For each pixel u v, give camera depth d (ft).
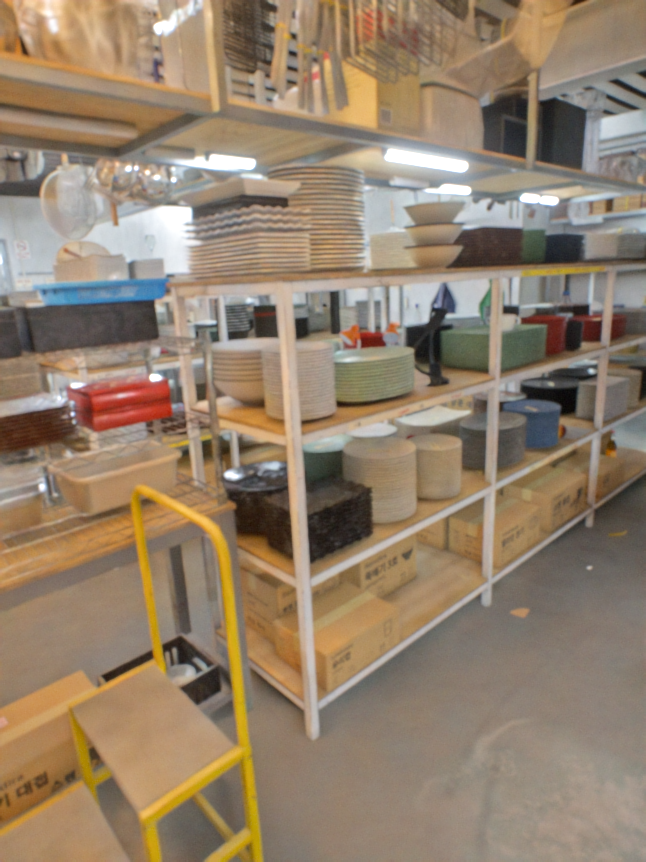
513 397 9.968
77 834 4.105
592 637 7.154
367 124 5.934
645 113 12.463
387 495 6.292
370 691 6.419
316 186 5.640
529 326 8.055
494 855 4.545
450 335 7.613
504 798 5.031
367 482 6.134
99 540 4.901
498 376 7.071
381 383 5.689
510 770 5.310
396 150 6.468
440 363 7.844
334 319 12.209
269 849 4.687
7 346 4.298
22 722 5.343
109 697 4.410
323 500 5.679
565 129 8.476
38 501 4.925
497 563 8.005
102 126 4.822
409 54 4.049
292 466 4.979
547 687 6.339
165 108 4.320
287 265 5.190
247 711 6.179
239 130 5.408
